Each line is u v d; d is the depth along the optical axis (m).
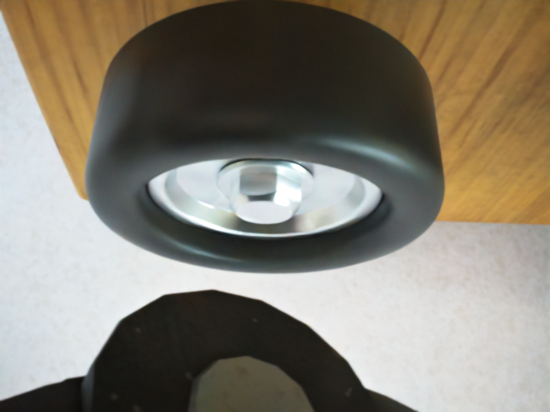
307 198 0.105
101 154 0.079
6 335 0.195
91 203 0.090
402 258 0.236
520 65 0.130
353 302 0.223
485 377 0.215
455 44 0.124
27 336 0.196
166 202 0.099
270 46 0.076
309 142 0.072
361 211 0.102
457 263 0.238
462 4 0.113
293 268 0.115
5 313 0.199
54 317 0.202
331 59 0.077
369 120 0.075
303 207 0.109
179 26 0.080
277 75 0.073
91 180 0.083
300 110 0.071
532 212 0.205
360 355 0.213
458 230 0.246
